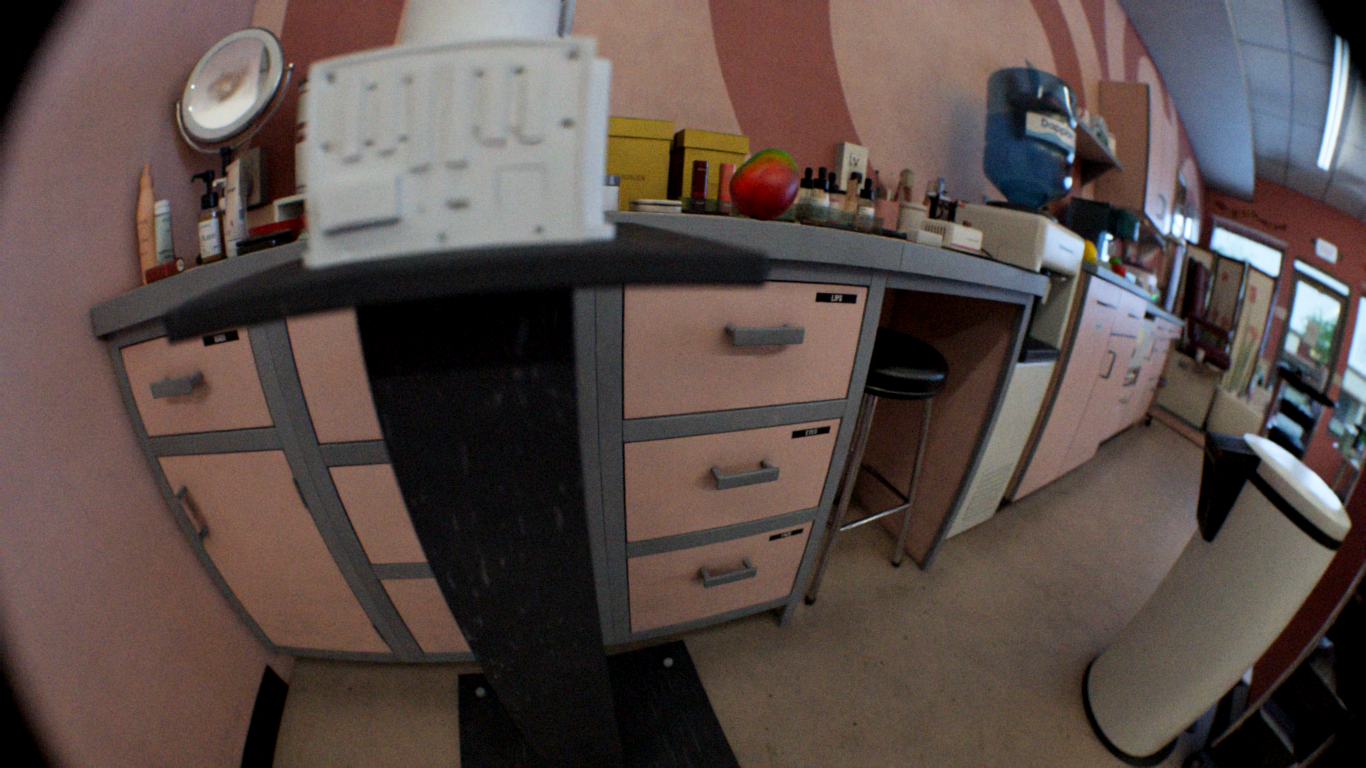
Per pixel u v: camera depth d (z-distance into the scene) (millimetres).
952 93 869
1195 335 1902
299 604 464
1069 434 1118
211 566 373
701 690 701
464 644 603
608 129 584
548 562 231
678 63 687
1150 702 349
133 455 242
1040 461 1087
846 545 1110
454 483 190
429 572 517
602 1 583
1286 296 1264
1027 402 937
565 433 200
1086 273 814
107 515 168
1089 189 1224
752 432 586
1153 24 741
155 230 231
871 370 737
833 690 705
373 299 97
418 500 187
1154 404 1988
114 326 183
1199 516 400
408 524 478
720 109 755
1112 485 1337
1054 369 957
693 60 692
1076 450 1224
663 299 466
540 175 126
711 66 707
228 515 366
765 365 546
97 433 168
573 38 106
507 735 561
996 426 917
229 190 252
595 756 388
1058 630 744
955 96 876
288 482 392
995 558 1025
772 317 518
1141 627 467
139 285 248
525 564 226
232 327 79
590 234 149
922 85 839
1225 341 1711
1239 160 1129
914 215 896
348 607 498
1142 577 823
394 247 117
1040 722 531
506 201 125
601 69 132
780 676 743
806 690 709
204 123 264
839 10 699
